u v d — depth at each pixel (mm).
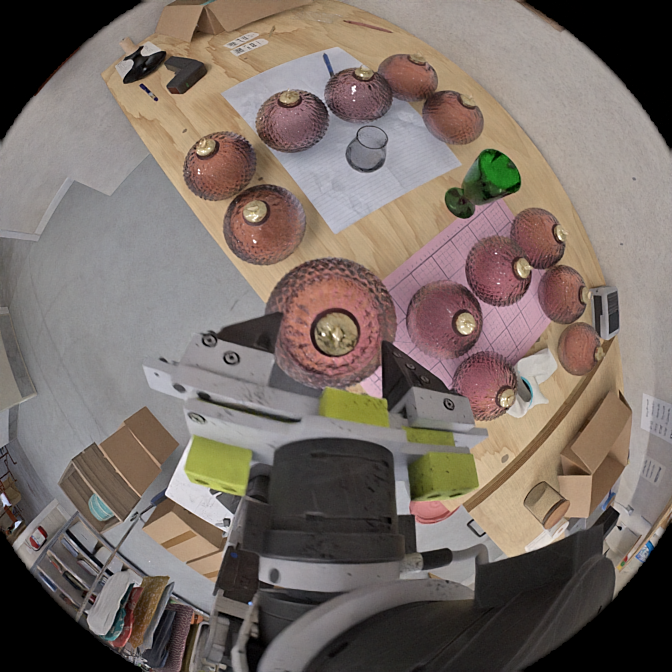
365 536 76
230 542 288
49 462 1340
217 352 123
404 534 98
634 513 437
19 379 1071
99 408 1321
